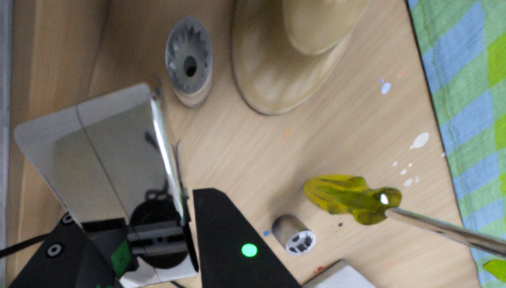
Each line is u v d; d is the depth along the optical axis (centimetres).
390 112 13.9
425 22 11.1
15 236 16.8
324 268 24.0
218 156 16.4
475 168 15.8
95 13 10.9
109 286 8.4
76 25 10.3
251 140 15.5
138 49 12.6
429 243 20.8
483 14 10.8
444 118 13.8
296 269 24.4
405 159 15.8
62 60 10.7
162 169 5.4
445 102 13.3
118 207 6.2
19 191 14.0
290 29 8.6
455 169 15.9
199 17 11.5
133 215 6.4
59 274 6.5
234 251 6.2
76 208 6.1
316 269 24.2
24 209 15.2
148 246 7.4
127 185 5.7
